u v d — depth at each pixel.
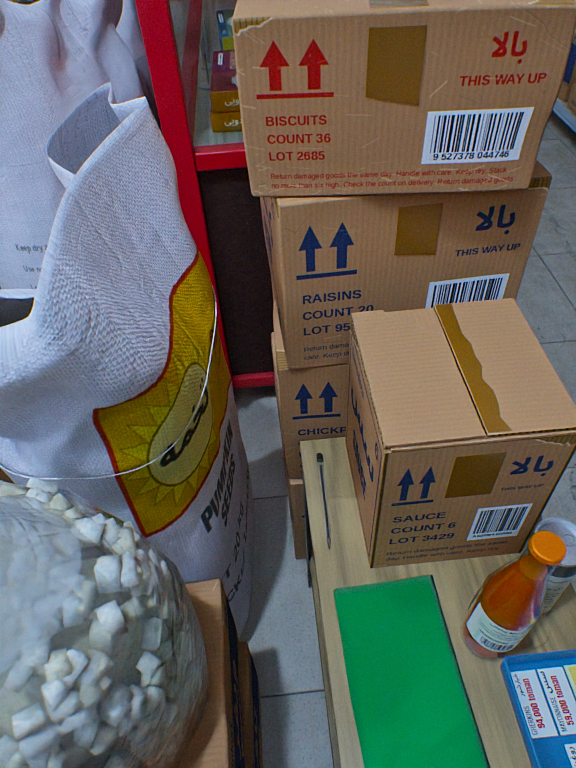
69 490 0.585
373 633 0.625
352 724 0.572
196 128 1.039
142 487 0.598
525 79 0.499
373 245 0.634
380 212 0.605
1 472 0.810
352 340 0.647
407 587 0.659
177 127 0.931
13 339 0.411
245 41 0.486
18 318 0.689
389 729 0.562
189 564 0.740
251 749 0.766
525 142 0.542
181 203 1.029
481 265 0.672
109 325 0.458
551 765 0.538
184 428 0.602
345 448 0.807
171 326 0.591
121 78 0.998
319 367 0.769
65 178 0.609
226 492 0.804
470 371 0.564
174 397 0.558
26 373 0.413
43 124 0.839
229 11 1.254
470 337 0.598
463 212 0.617
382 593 0.655
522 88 0.504
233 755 0.591
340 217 0.604
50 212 0.900
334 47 0.486
